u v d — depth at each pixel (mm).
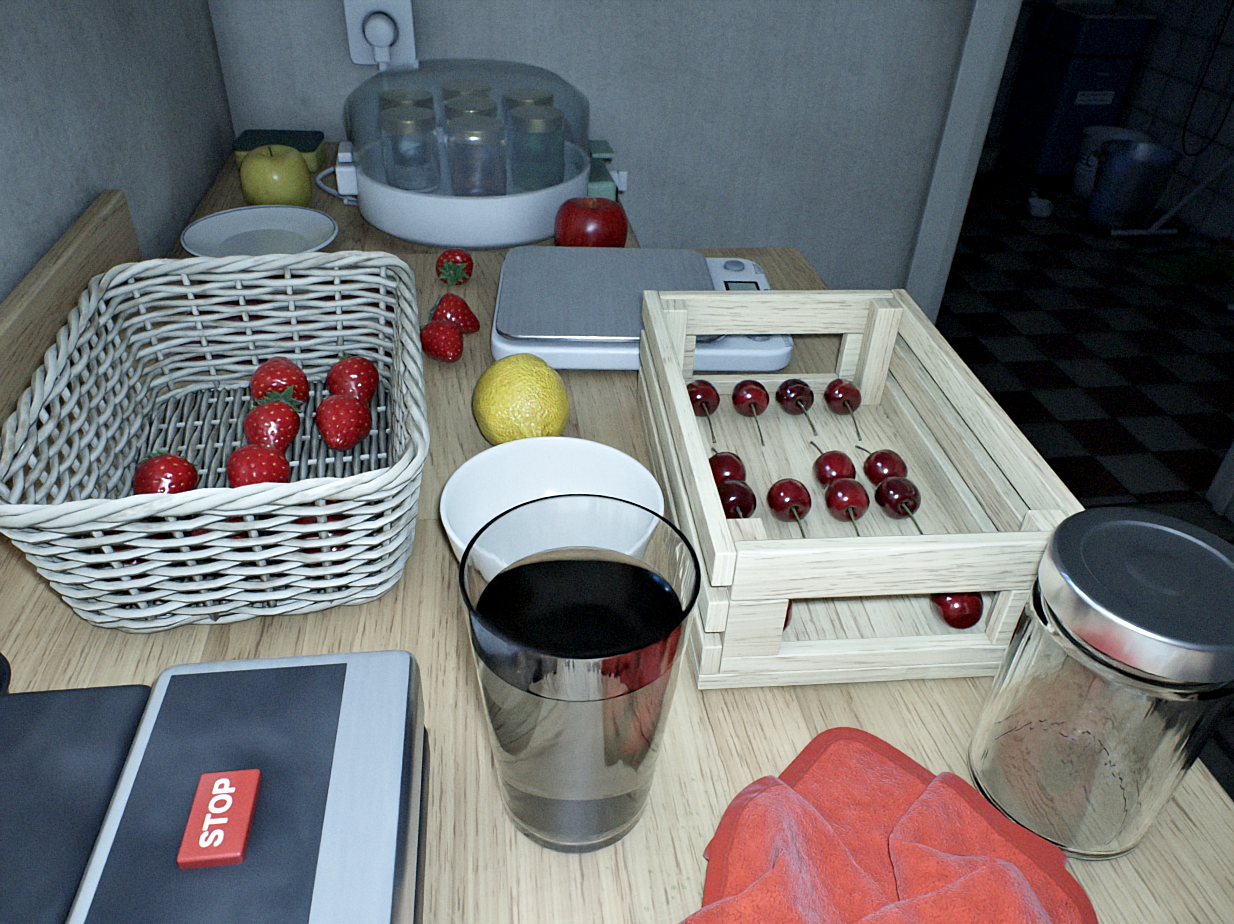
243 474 487
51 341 607
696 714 408
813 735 401
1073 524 334
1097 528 334
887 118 1301
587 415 606
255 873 264
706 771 383
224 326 590
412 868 290
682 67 1219
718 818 366
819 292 578
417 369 471
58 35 689
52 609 444
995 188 3772
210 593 422
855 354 603
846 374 611
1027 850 349
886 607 451
